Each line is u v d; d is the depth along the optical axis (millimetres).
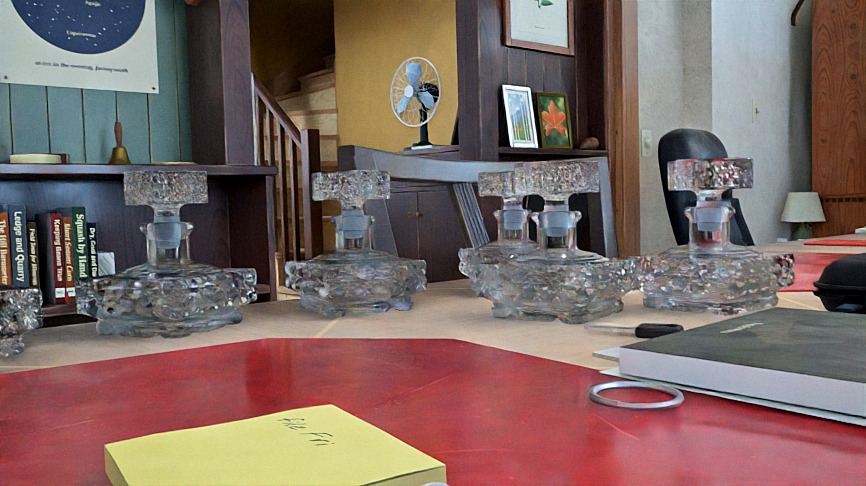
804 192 3633
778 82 3696
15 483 225
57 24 2078
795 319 395
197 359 402
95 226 1914
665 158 2621
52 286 1872
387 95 4944
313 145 3921
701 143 2675
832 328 366
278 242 4531
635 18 3147
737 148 3462
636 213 3187
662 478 215
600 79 3137
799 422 264
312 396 318
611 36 3110
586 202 3074
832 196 3609
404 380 342
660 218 3330
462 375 349
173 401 316
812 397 274
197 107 2242
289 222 4546
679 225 2596
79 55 2116
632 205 3168
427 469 205
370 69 5074
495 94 2692
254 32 6017
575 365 363
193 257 2300
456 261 2868
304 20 6302
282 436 234
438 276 2955
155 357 411
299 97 5811
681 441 247
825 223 3652
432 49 4570
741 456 231
